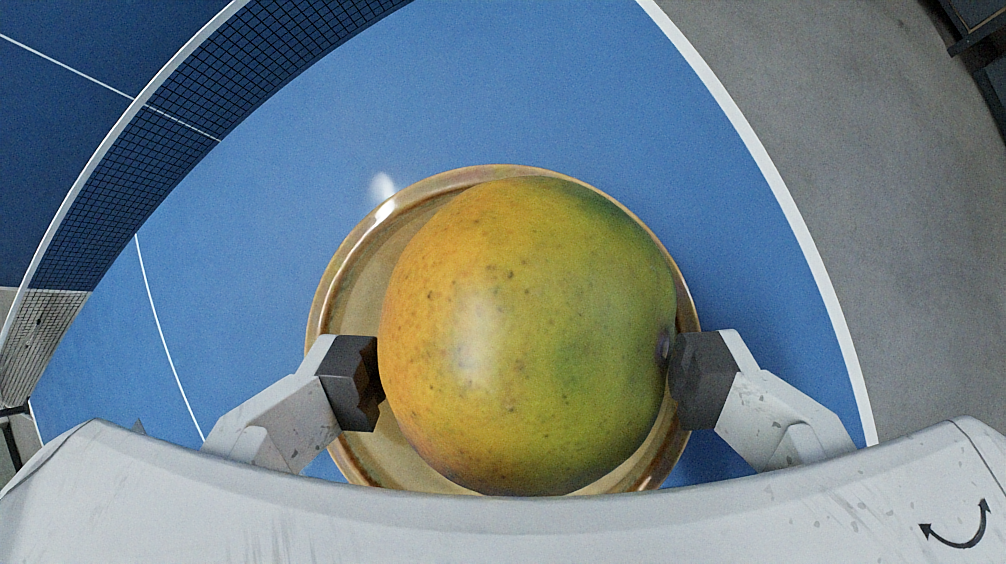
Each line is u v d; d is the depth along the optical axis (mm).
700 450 361
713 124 364
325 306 266
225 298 423
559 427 69
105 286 460
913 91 969
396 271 85
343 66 410
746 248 359
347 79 409
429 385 71
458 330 69
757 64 1066
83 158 512
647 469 248
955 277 943
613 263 75
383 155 401
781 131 1057
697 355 81
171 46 480
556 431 69
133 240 450
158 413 439
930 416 948
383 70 404
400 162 399
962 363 927
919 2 940
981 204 915
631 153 374
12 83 273
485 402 67
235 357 420
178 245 435
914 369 970
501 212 77
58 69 330
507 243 72
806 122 1045
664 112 370
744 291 359
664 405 281
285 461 70
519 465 71
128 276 450
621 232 81
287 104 418
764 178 357
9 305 1600
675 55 369
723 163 363
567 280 70
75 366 475
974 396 907
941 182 955
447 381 69
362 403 87
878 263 1005
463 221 78
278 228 415
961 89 919
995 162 892
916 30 952
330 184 408
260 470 50
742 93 1074
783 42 1052
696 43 1092
